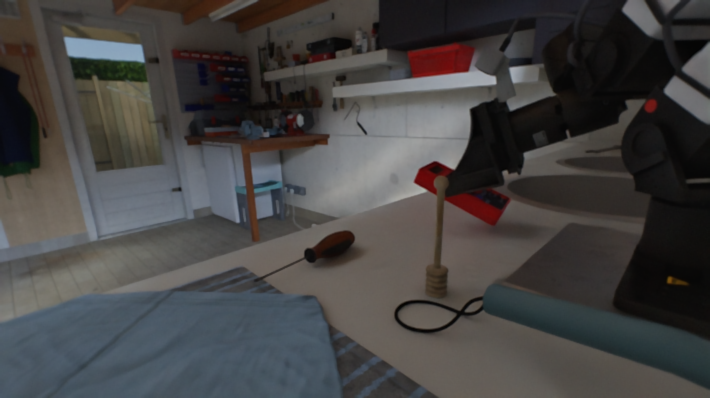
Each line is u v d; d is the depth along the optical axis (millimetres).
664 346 158
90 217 3113
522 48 1890
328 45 2637
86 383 212
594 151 1274
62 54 2841
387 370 218
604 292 279
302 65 2864
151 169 3460
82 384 211
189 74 3482
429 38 1994
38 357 236
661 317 237
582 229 424
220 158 3412
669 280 274
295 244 450
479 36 1979
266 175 3625
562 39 405
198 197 3776
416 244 438
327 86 3023
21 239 2808
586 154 1230
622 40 310
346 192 3152
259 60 3622
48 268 2599
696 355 151
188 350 239
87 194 3123
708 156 261
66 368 225
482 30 1833
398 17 2047
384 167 2768
